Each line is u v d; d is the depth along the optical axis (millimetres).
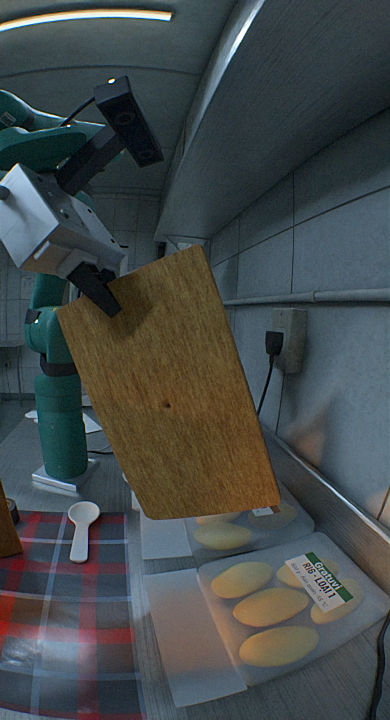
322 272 417
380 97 191
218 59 823
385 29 82
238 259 772
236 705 137
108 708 124
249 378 713
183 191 609
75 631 207
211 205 694
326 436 414
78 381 489
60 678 145
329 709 114
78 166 203
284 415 544
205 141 386
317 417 439
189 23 674
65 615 225
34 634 188
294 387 510
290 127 315
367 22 83
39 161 184
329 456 403
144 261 3362
